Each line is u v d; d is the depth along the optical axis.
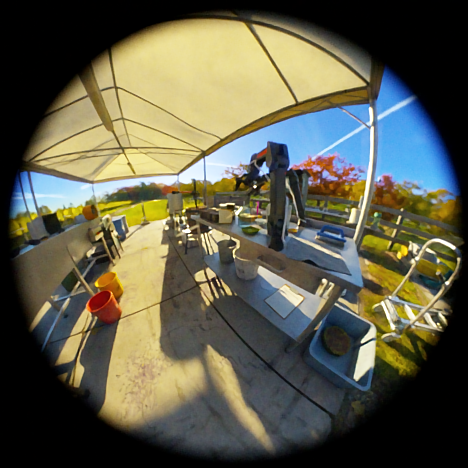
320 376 0.388
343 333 0.584
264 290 0.936
